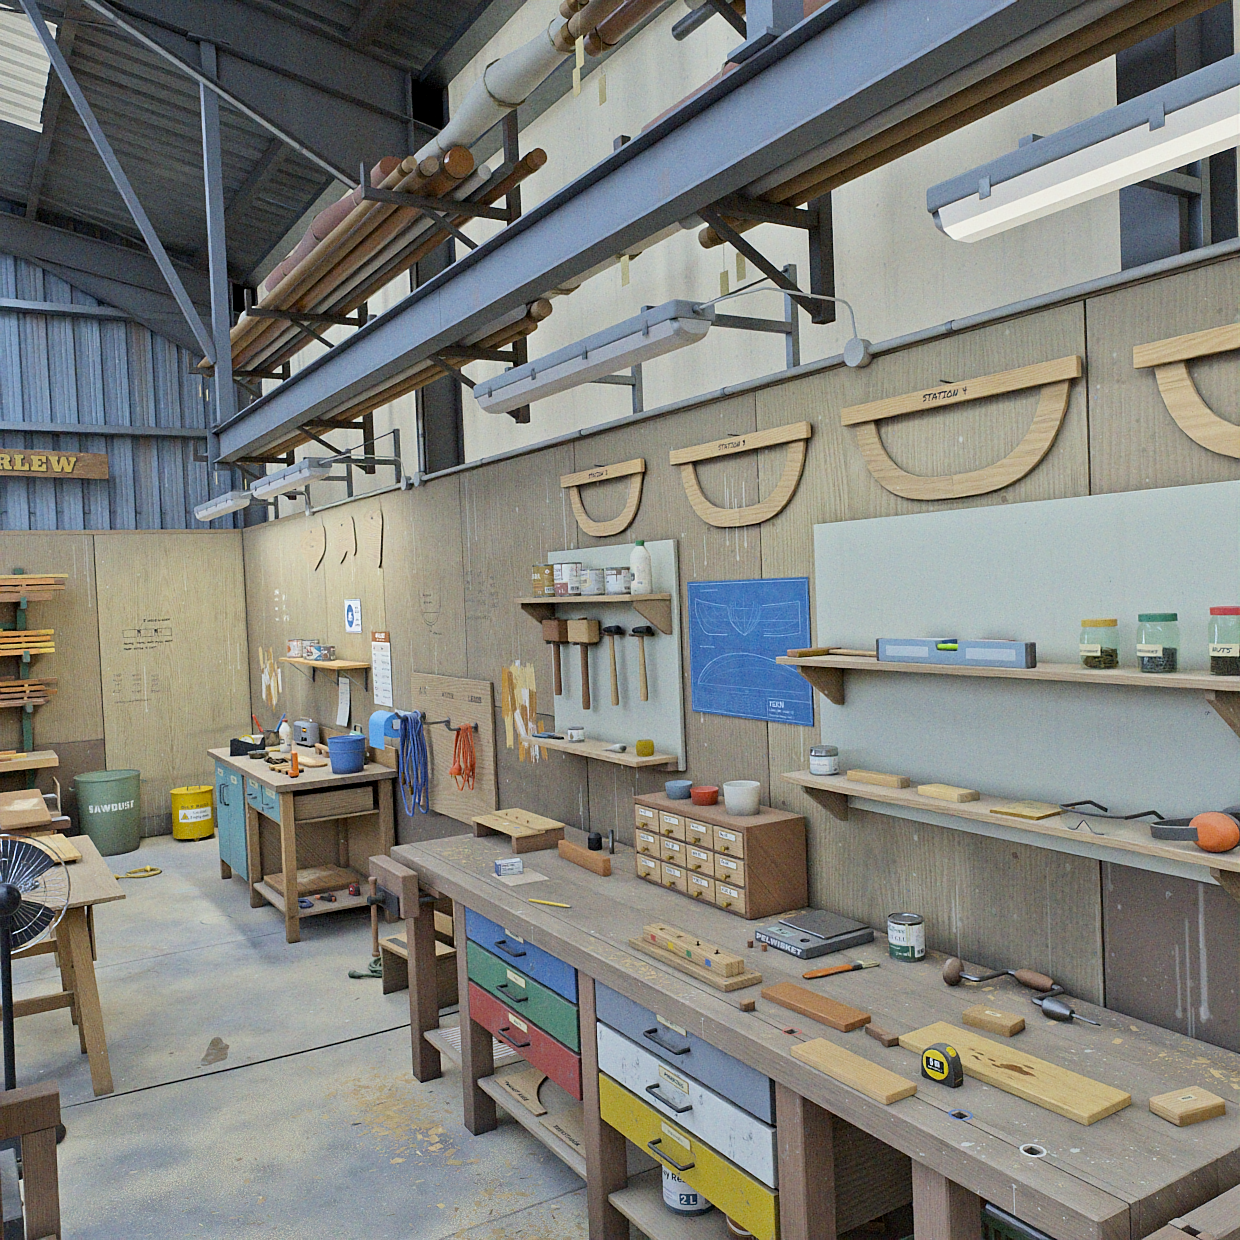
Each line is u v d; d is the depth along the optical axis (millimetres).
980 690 2611
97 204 8220
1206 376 2133
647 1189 2987
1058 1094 1945
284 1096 4059
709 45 3784
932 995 2475
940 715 2721
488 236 5344
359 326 6394
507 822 4171
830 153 2657
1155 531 2215
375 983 5207
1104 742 2337
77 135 7118
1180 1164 1738
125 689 8609
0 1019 4334
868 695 2932
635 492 3873
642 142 2020
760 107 1762
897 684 2840
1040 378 2411
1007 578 2529
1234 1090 1974
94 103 6706
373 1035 4590
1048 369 2393
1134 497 2250
